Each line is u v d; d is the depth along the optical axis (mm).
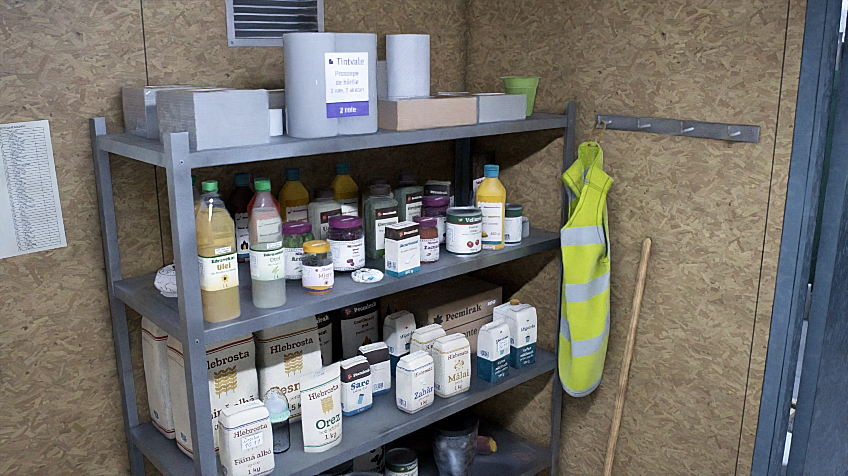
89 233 1722
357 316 2212
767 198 1756
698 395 1988
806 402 1880
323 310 1639
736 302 1861
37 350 1688
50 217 1654
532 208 2331
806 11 1617
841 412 2090
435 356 2014
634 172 2027
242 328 1506
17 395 1674
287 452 1753
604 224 2025
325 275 1652
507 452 2402
